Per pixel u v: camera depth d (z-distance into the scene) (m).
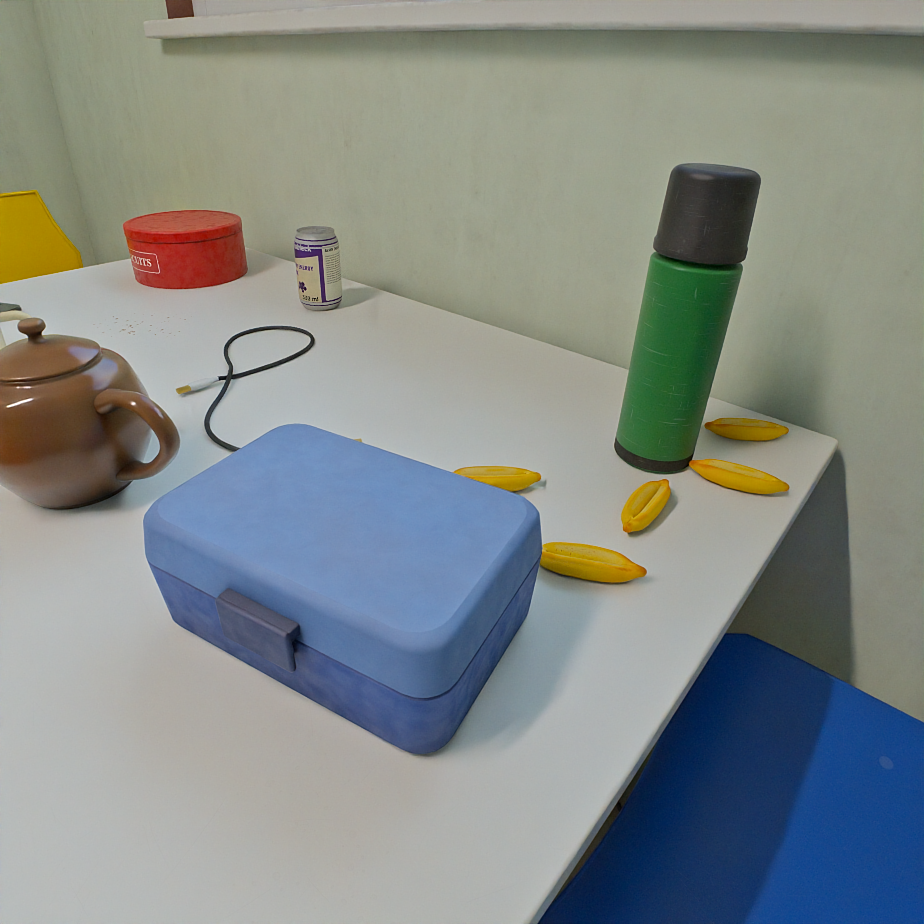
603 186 0.736
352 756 0.332
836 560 0.727
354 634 0.300
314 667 0.330
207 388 0.701
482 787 0.320
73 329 0.843
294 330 0.859
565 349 0.837
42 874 0.274
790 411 0.696
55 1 1.421
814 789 0.603
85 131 1.574
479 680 0.351
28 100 1.576
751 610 0.831
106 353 0.505
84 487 0.484
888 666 0.733
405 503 0.378
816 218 0.605
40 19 1.505
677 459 0.573
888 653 0.727
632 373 0.559
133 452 0.503
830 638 0.770
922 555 0.660
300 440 0.436
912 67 0.511
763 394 0.709
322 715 0.353
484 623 0.325
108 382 0.477
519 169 0.801
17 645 0.384
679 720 0.677
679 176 0.465
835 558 0.727
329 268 0.900
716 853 0.551
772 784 0.607
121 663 0.377
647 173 0.696
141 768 0.320
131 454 0.502
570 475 0.575
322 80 0.964
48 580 0.434
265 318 0.900
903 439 0.630
